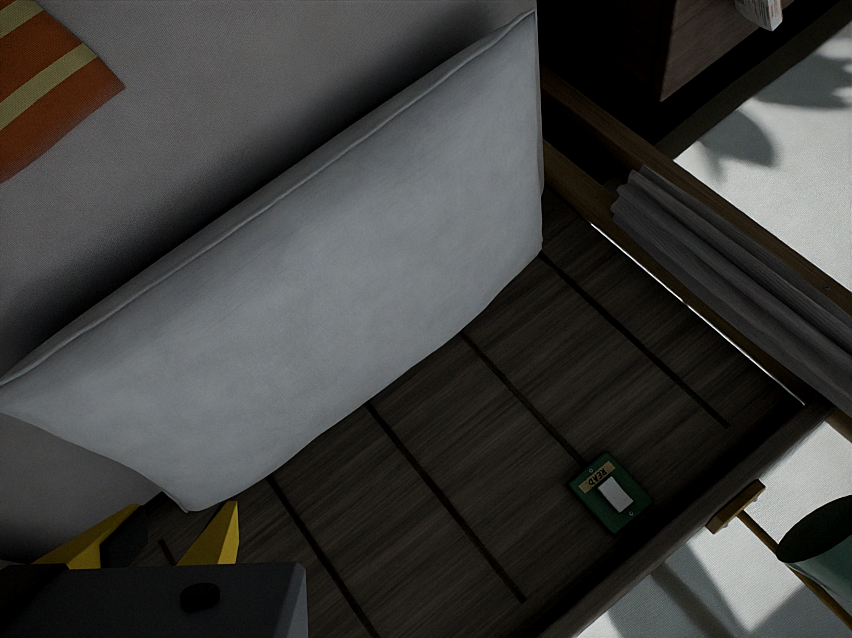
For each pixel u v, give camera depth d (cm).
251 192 71.1
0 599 11.3
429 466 97.5
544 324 103.3
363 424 102.0
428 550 92.7
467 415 99.6
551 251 108.2
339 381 78.8
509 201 77.9
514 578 89.3
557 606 86.9
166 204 65.7
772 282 85.5
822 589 82.2
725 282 90.2
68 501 88.1
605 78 134.1
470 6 71.9
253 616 11.0
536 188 83.4
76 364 61.2
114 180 60.7
